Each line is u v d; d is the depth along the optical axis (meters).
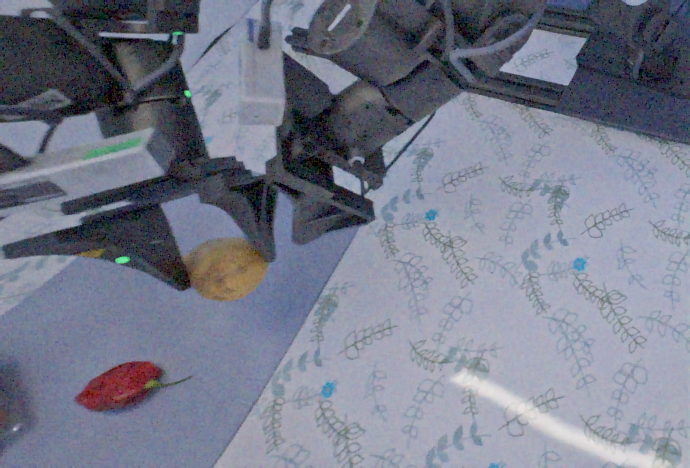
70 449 0.589
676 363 0.537
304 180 0.414
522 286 0.606
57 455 0.589
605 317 0.572
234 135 0.810
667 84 0.680
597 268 0.604
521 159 0.705
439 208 0.681
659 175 0.659
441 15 0.474
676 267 0.591
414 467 0.520
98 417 0.600
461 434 0.530
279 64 0.397
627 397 0.526
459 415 0.540
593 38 0.748
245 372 0.596
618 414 0.519
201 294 0.481
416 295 0.620
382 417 0.550
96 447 0.584
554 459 0.506
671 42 0.660
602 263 0.606
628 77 0.697
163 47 0.458
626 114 0.675
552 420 0.525
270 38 0.411
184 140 0.453
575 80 0.721
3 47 0.383
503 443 0.520
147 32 0.442
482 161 0.712
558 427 0.521
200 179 0.464
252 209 0.493
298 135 0.423
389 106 0.452
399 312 0.611
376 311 0.616
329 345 0.602
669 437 0.502
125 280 0.689
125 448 0.577
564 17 0.805
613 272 0.599
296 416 0.564
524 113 0.749
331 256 0.662
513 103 0.762
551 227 0.642
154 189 0.417
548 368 0.553
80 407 0.610
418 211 0.684
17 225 0.771
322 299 0.635
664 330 0.556
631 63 0.680
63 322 0.671
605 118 0.677
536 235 0.639
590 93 0.704
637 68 0.662
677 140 0.646
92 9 0.442
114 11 0.440
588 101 0.697
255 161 0.774
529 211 0.658
